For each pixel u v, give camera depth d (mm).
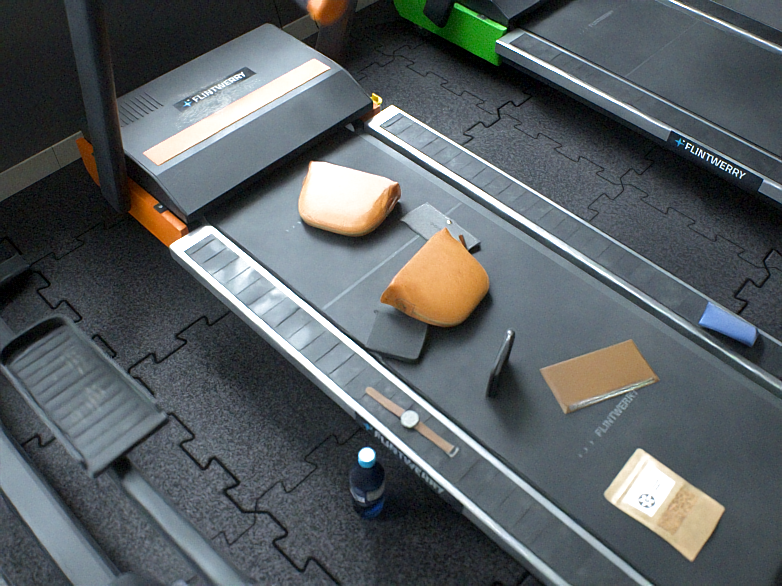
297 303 1677
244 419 1734
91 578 1393
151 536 1549
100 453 1145
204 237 1802
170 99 1985
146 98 1985
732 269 2065
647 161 2353
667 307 1692
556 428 1504
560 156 2358
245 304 1673
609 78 2263
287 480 1638
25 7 1913
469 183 1948
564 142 2403
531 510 1375
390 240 1828
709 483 1431
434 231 1835
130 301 1950
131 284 1987
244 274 1729
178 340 1873
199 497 1608
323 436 1710
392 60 2680
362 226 1797
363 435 1714
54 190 2216
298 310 1665
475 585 1499
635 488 1418
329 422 1733
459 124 2450
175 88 2016
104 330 1888
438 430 1479
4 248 2062
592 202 2225
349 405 1519
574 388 1556
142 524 1566
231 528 1565
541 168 2319
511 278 1758
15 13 1902
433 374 1582
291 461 1668
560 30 2461
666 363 1611
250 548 1539
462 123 2454
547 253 1818
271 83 2041
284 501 1607
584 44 2410
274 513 1589
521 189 1933
